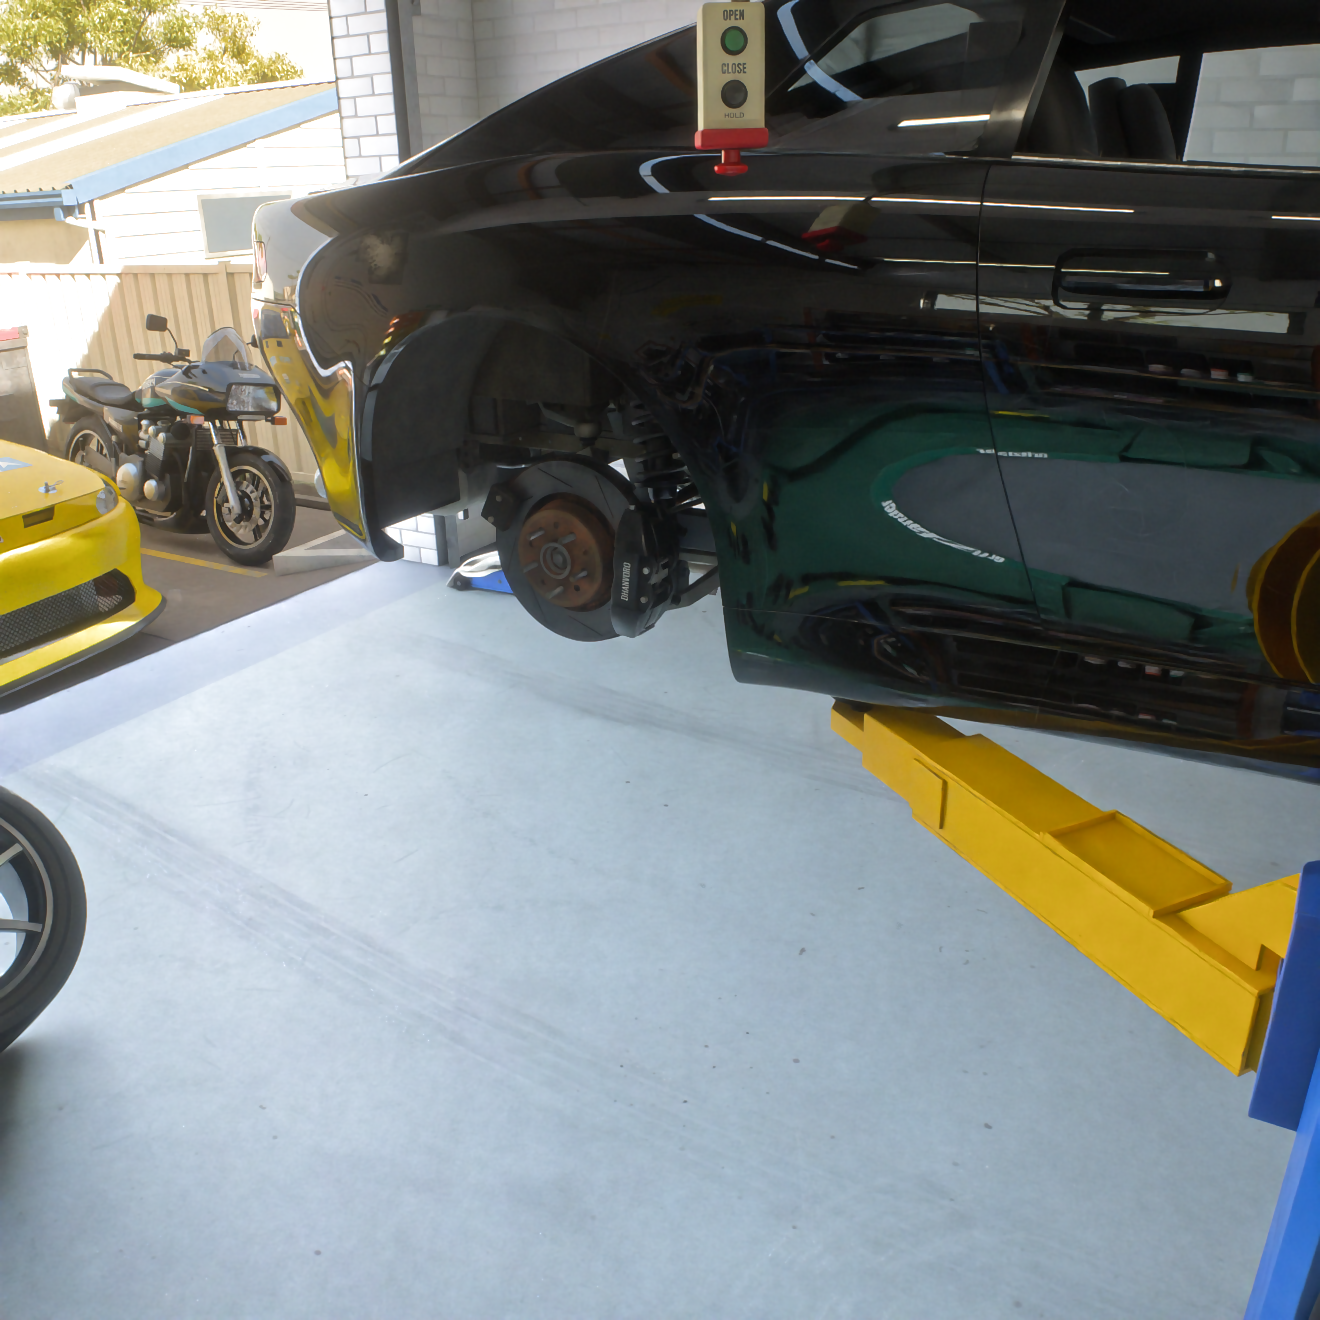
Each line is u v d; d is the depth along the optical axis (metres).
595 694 4.453
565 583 2.079
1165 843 1.407
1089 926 1.392
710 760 3.930
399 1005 2.796
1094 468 1.450
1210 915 1.238
